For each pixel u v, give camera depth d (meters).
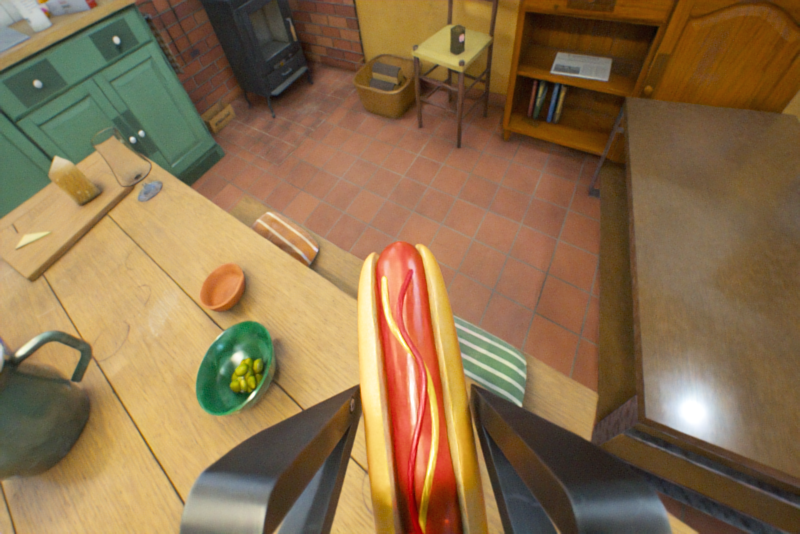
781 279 0.799
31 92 1.422
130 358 0.568
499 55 1.970
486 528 0.113
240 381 0.488
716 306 0.786
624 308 1.110
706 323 0.768
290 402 0.483
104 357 0.577
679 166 1.054
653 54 1.265
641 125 1.191
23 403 0.424
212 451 0.460
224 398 0.482
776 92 1.107
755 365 0.703
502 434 0.097
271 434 0.086
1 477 0.422
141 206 0.815
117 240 0.755
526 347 1.251
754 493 0.798
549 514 0.069
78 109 1.576
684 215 0.946
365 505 0.399
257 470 0.069
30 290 0.704
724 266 0.840
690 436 0.655
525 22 1.567
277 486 0.066
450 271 1.495
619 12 1.234
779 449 0.617
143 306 0.630
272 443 0.081
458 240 1.589
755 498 0.792
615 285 1.162
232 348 0.517
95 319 0.630
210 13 2.146
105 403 0.526
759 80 1.116
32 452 0.435
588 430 0.677
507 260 1.483
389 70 2.190
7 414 0.408
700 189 0.990
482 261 1.500
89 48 1.541
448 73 2.139
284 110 2.558
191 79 2.451
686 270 0.850
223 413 0.430
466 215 1.672
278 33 2.532
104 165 0.960
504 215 1.635
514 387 0.699
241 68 2.340
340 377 0.493
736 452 0.625
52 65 1.452
